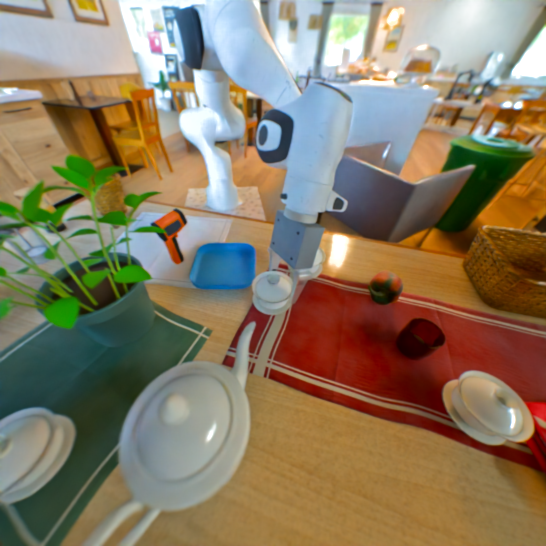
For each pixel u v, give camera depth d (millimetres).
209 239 712
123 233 717
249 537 276
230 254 660
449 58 6299
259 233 747
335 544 275
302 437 351
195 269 601
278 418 368
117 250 656
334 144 332
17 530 273
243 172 3089
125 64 3135
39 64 2271
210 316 505
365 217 1471
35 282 557
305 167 352
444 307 549
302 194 367
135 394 385
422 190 1212
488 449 348
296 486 311
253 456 332
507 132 3482
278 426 360
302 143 339
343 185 1533
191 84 2962
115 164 2891
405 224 1370
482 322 521
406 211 1263
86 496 296
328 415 374
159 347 447
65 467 315
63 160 2088
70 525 277
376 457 337
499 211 2545
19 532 272
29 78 2222
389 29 5956
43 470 292
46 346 440
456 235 2152
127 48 3115
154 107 2488
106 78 2908
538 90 6268
